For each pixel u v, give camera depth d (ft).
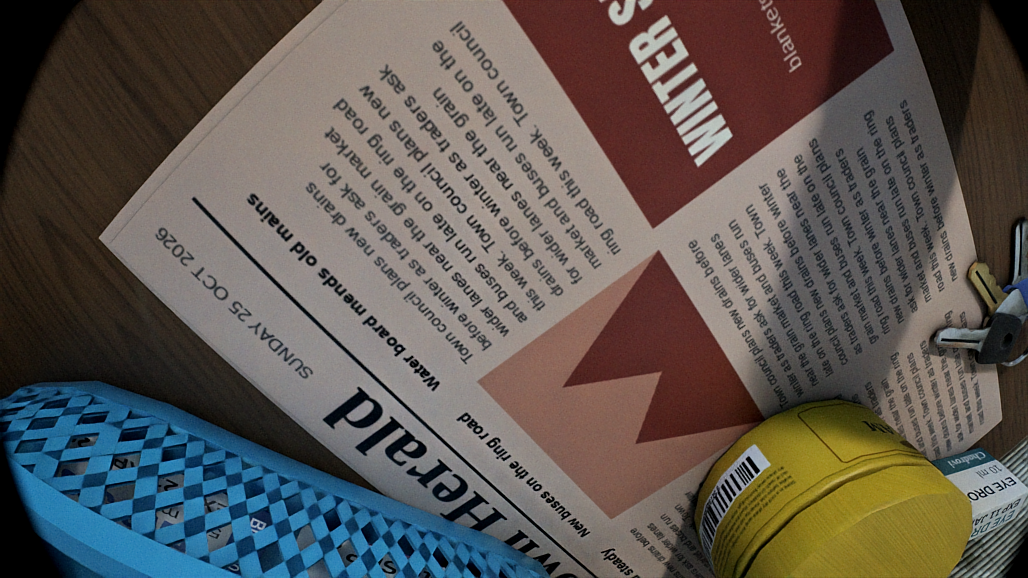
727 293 0.508
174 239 0.421
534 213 0.451
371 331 0.479
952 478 0.624
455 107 0.408
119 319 0.448
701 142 0.442
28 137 0.367
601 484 0.593
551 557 0.636
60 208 0.398
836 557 0.441
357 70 0.387
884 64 0.429
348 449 0.531
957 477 0.624
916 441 0.641
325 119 0.399
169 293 0.440
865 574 0.463
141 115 0.380
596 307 0.497
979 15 0.419
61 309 0.435
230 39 0.368
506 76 0.402
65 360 0.457
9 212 0.389
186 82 0.376
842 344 0.553
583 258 0.474
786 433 0.540
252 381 0.489
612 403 0.547
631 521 0.626
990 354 0.573
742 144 0.447
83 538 0.262
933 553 0.472
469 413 0.530
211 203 0.413
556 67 0.404
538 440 0.555
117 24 0.347
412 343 0.489
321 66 0.382
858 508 0.428
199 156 0.396
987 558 0.685
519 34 0.391
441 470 0.557
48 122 0.366
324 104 0.394
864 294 0.530
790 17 0.405
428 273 0.462
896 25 0.415
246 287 0.447
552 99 0.414
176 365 0.474
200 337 0.464
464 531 0.575
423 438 0.536
